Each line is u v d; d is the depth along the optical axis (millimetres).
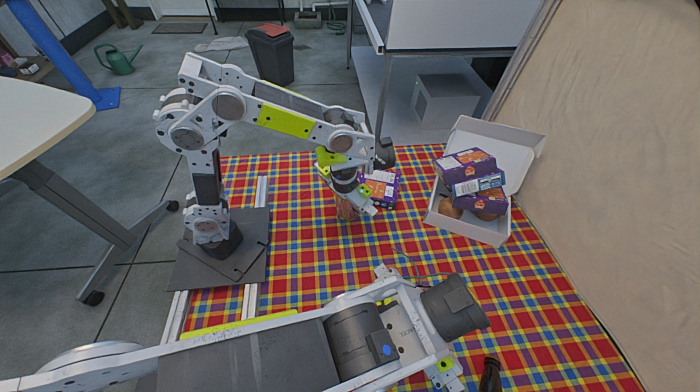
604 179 576
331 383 191
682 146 451
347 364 206
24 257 1469
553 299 641
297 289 644
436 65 2554
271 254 702
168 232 1584
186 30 3547
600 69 569
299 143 2124
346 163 501
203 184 455
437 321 265
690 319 458
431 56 1269
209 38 3420
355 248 718
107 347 151
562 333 593
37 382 134
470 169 650
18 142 917
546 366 553
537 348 573
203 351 172
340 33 3566
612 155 556
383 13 1522
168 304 1322
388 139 515
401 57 1260
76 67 2218
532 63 738
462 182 656
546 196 723
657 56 472
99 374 150
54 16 2842
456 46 1228
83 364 142
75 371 140
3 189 1610
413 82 2332
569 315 618
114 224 1300
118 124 2238
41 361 1165
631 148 523
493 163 639
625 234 545
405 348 269
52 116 1015
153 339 1224
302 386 182
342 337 219
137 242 1538
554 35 667
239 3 3688
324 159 482
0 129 960
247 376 173
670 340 489
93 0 3345
